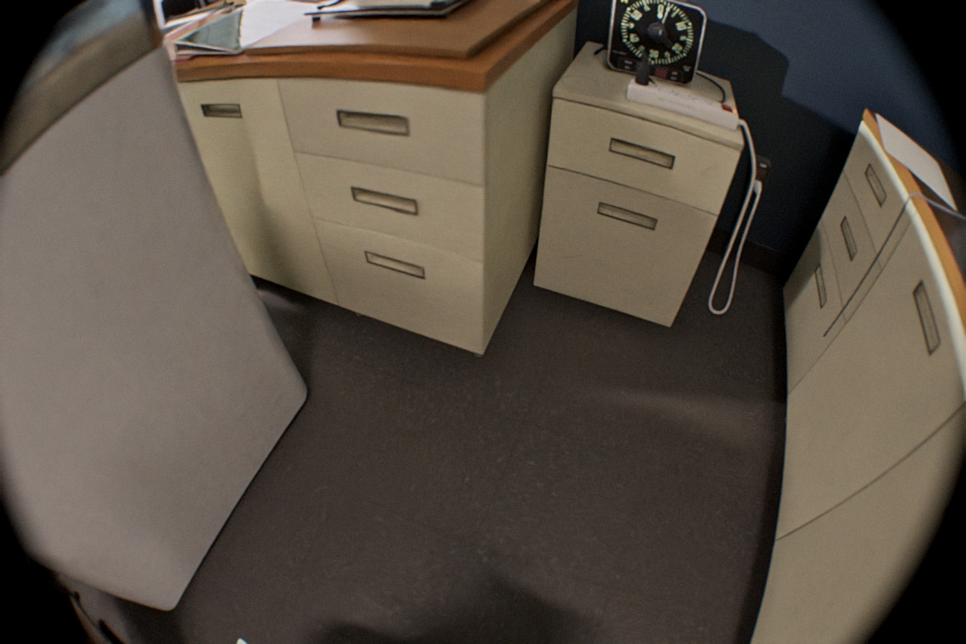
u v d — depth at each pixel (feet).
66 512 1.412
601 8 3.260
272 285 4.377
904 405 1.500
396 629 2.506
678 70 2.837
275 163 2.777
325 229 3.093
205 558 2.689
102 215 1.425
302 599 2.592
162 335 1.973
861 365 2.088
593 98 2.690
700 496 3.036
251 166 2.887
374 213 2.791
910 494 1.199
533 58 2.453
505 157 2.533
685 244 3.210
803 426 2.692
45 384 1.284
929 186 1.628
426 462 3.291
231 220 3.493
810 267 3.269
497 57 1.967
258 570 2.692
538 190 3.673
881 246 2.051
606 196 3.210
